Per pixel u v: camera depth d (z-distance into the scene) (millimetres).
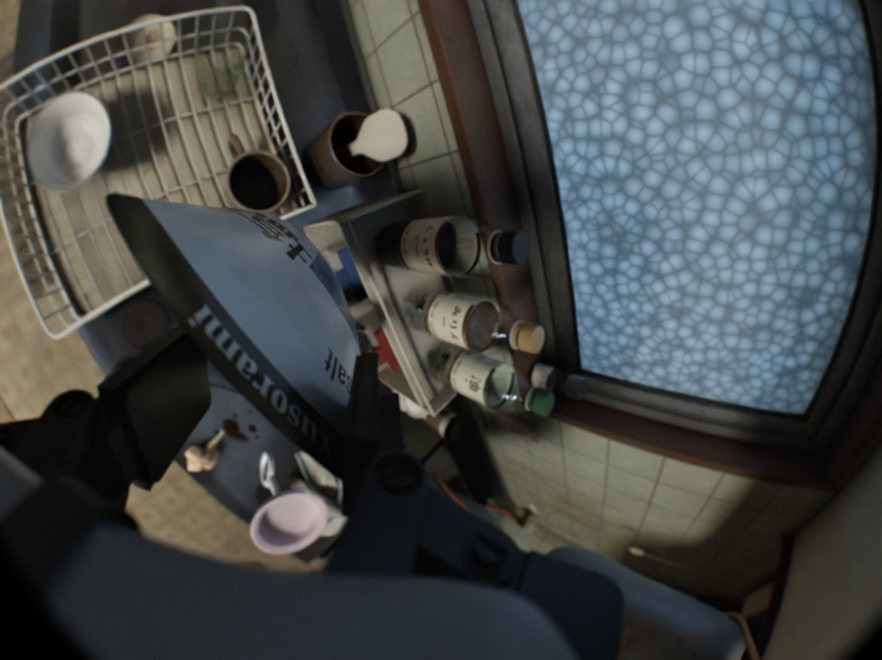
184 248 54
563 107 335
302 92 425
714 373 337
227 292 62
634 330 404
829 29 109
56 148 149
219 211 83
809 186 188
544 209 408
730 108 216
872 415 132
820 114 154
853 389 175
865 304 161
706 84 222
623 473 448
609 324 430
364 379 71
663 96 256
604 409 470
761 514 264
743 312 284
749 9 157
